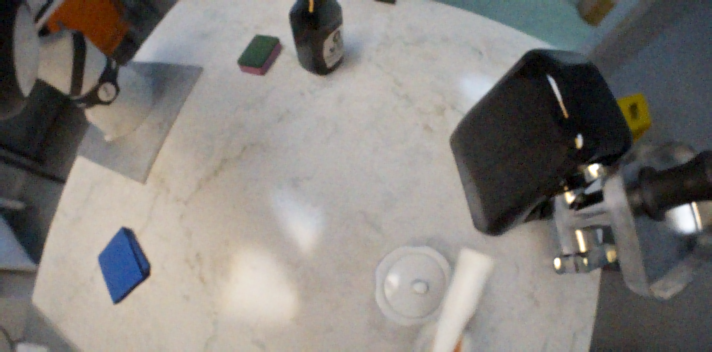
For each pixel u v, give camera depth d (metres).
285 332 0.361
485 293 0.376
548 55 0.208
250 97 0.476
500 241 0.399
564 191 0.247
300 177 0.430
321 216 0.412
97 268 0.376
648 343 0.575
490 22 0.554
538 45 0.539
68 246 0.385
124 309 0.358
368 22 0.537
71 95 0.291
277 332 0.360
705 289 0.424
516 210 0.287
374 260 0.393
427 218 0.411
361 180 0.428
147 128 0.444
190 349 0.346
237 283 0.380
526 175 0.258
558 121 0.201
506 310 0.366
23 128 1.067
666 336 0.512
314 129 0.455
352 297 0.377
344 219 0.411
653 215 0.136
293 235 0.403
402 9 0.554
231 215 0.411
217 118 0.464
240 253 0.394
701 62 0.509
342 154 0.441
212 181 0.428
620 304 0.790
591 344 0.865
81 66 0.277
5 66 0.069
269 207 0.415
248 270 0.387
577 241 0.232
